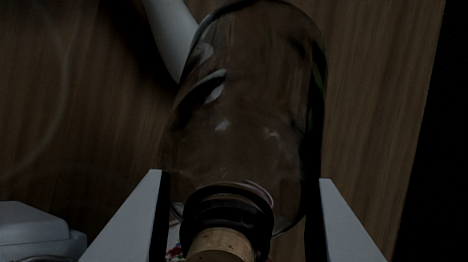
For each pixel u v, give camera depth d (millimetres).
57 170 323
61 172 324
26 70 316
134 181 337
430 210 1373
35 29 318
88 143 328
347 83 382
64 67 323
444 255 1390
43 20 319
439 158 1378
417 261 1364
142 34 337
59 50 322
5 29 312
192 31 323
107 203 332
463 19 1394
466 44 1398
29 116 317
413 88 398
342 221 208
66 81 324
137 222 202
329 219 208
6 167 314
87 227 329
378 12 388
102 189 331
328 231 204
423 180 1365
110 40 331
